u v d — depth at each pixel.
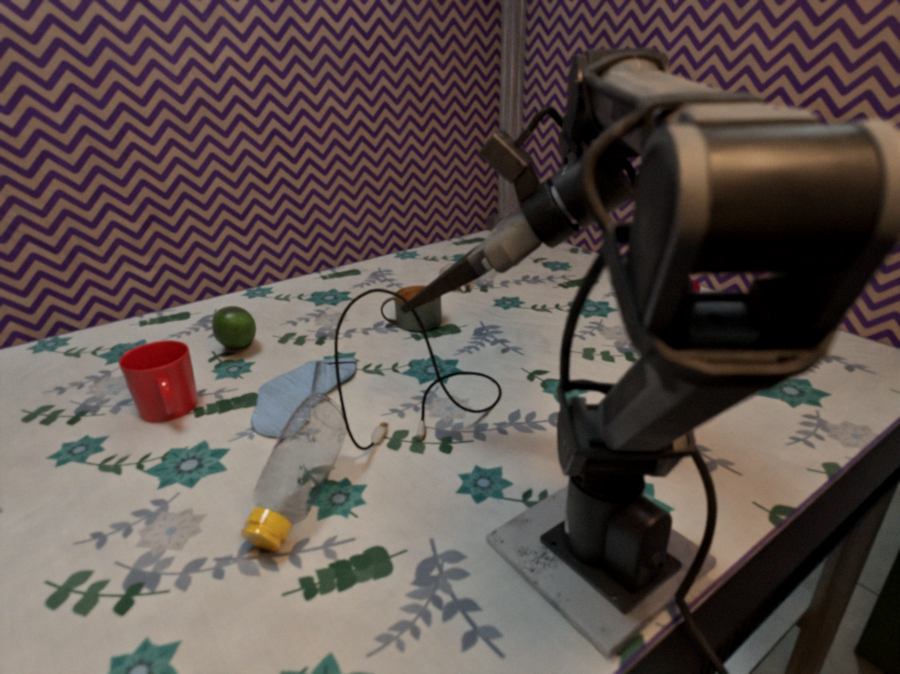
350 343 0.936
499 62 1.327
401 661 0.455
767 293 0.263
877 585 1.397
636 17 1.073
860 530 0.957
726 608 0.495
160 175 0.994
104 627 0.489
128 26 0.897
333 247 1.239
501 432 0.715
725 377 0.248
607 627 0.466
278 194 1.127
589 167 0.288
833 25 0.837
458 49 1.252
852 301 0.237
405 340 0.942
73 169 0.919
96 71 0.893
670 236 0.221
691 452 0.415
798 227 0.213
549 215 0.518
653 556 0.481
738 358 0.252
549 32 1.242
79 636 0.482
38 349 0.941
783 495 0.609
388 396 0.794
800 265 0.227
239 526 0.586
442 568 0.533
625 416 0.351
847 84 0.843
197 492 0.632
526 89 1.340
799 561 0.537
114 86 0.913
